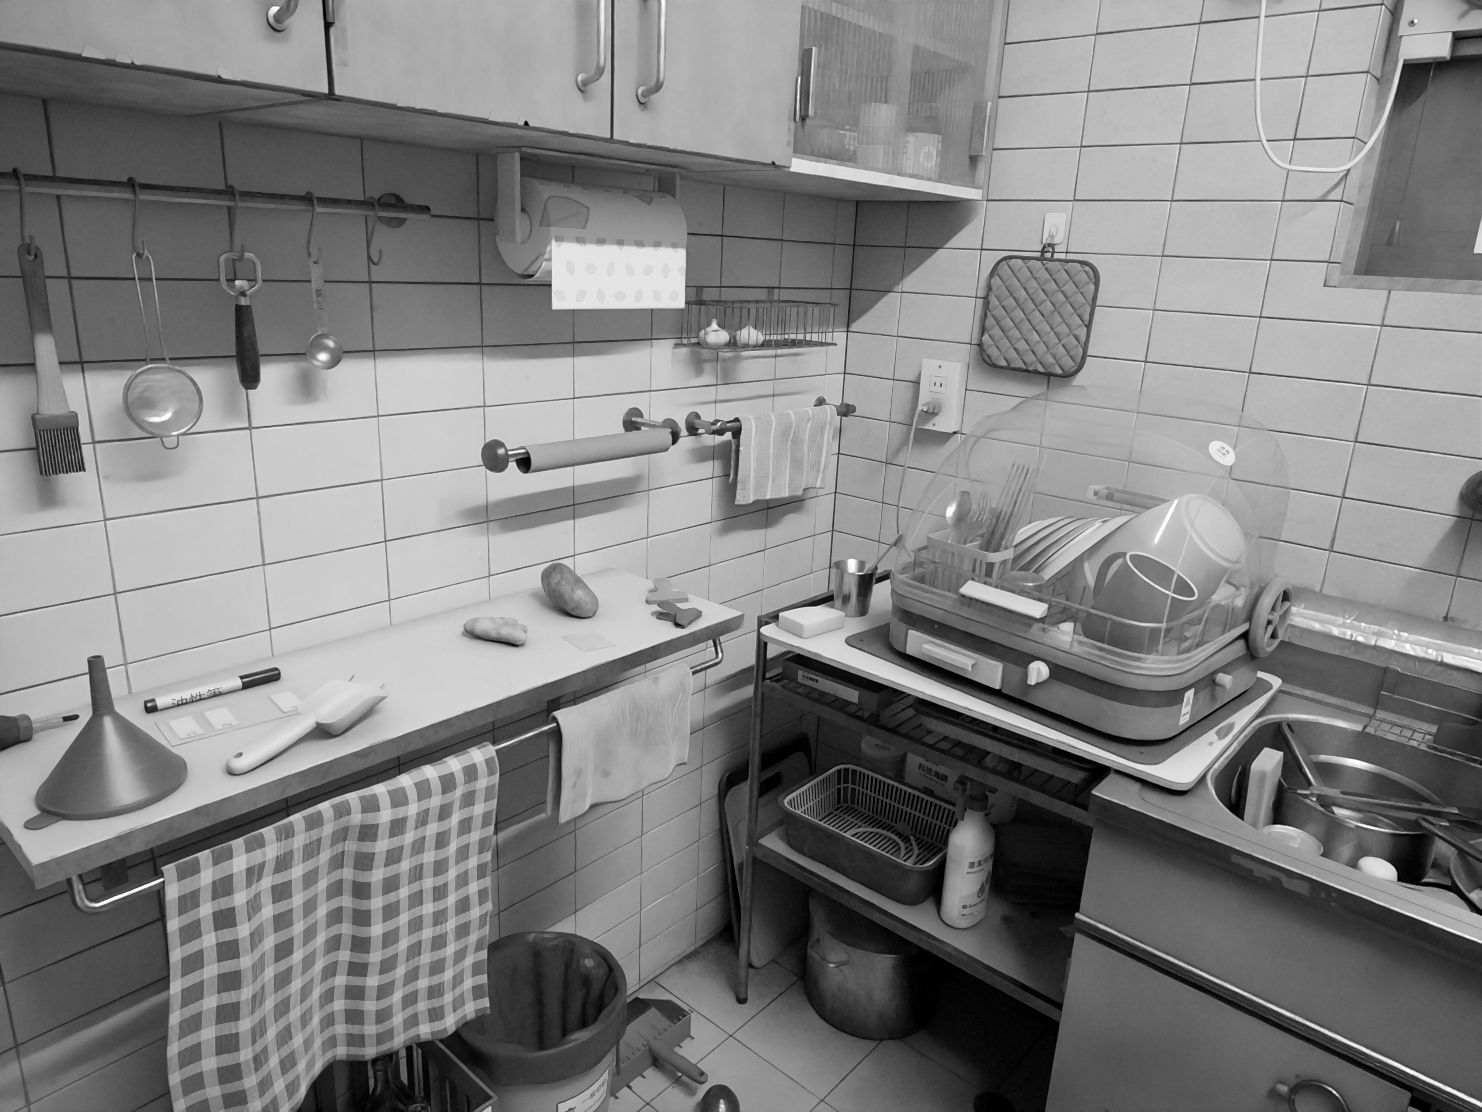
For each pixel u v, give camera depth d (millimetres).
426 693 1097
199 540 1083
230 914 906
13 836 807
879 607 1667
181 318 1020
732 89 1125
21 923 1034
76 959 1084
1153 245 1508
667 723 1312
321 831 966
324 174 1097
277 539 1149
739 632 1859
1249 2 1366
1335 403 1389
